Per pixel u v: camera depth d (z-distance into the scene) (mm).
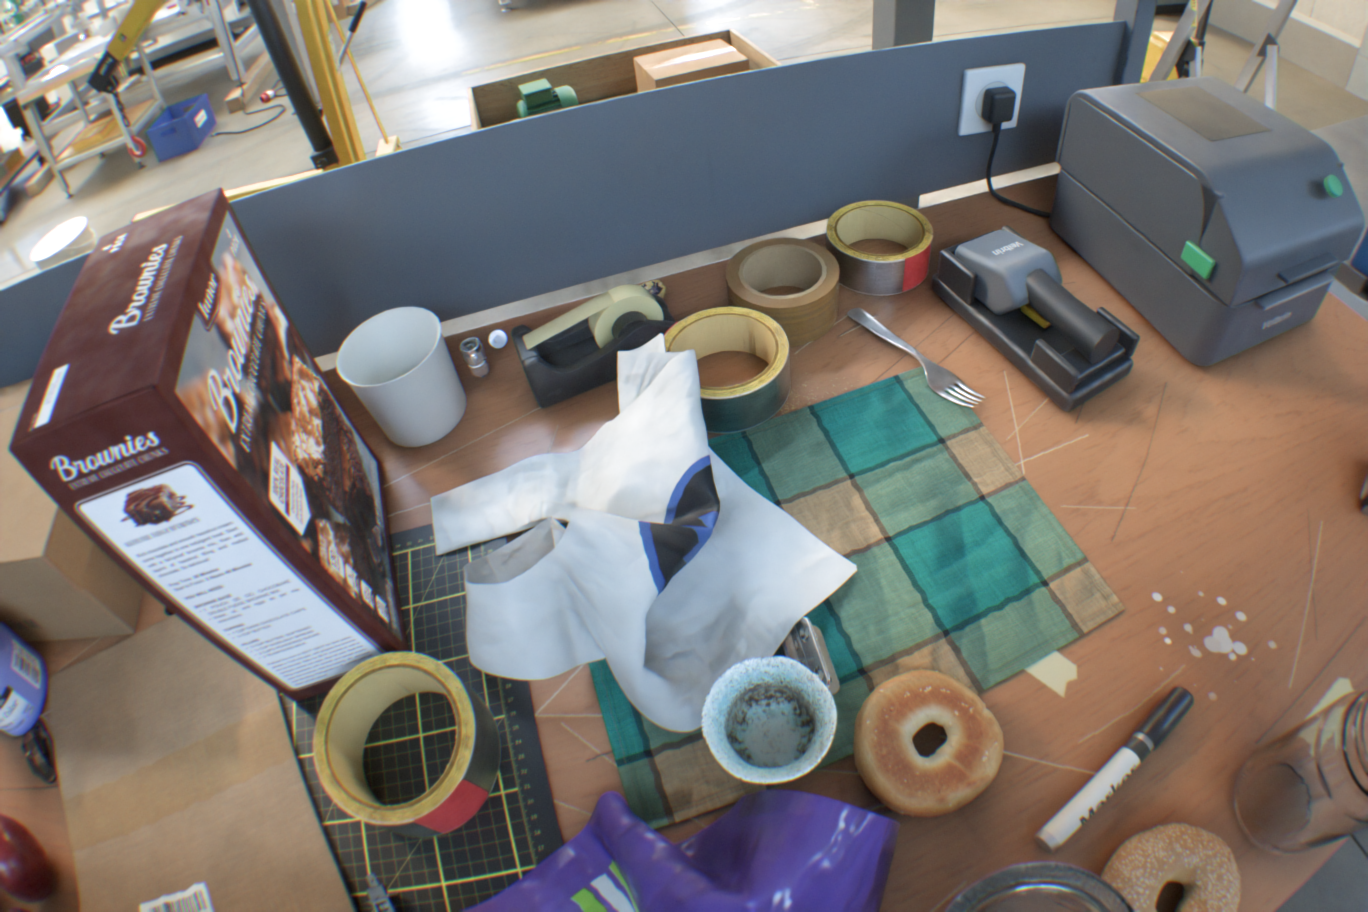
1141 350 622
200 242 303
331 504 377
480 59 3884
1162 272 607
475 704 346
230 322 317
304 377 413
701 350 626
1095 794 314
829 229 712
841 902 258
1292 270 534
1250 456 514
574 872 291
